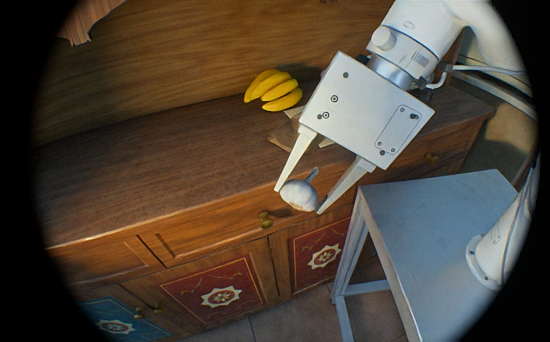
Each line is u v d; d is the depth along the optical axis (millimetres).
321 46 803
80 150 579
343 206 645
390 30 207
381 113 245
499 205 450
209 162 504
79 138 633
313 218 619
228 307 795
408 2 193
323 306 1001
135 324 652
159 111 729
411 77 224
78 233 363
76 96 599
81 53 544
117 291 505
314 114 261
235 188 437
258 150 529
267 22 691
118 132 640
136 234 392
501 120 780
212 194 428
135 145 578
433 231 423
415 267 372
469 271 351
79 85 587
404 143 255
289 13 698
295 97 676
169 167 498
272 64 778
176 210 401
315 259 802
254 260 637
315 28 756
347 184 311
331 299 1006
